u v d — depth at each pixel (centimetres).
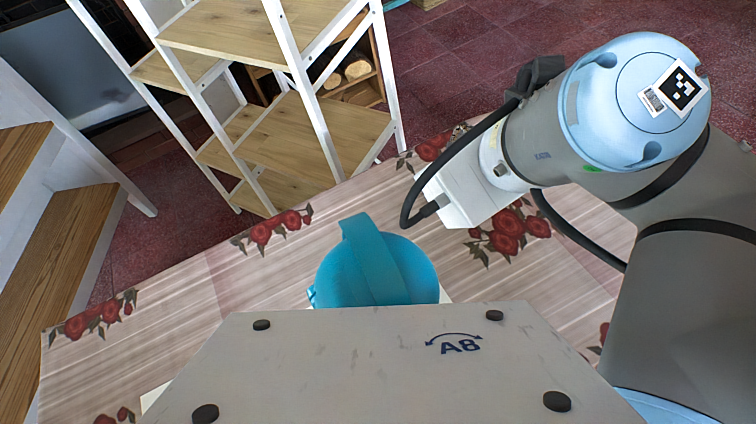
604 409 9.2
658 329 17.7
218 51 82.0
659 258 19.8
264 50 78.7
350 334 13.6
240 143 122.8
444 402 9.8
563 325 48.7
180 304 60.9
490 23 213.8
